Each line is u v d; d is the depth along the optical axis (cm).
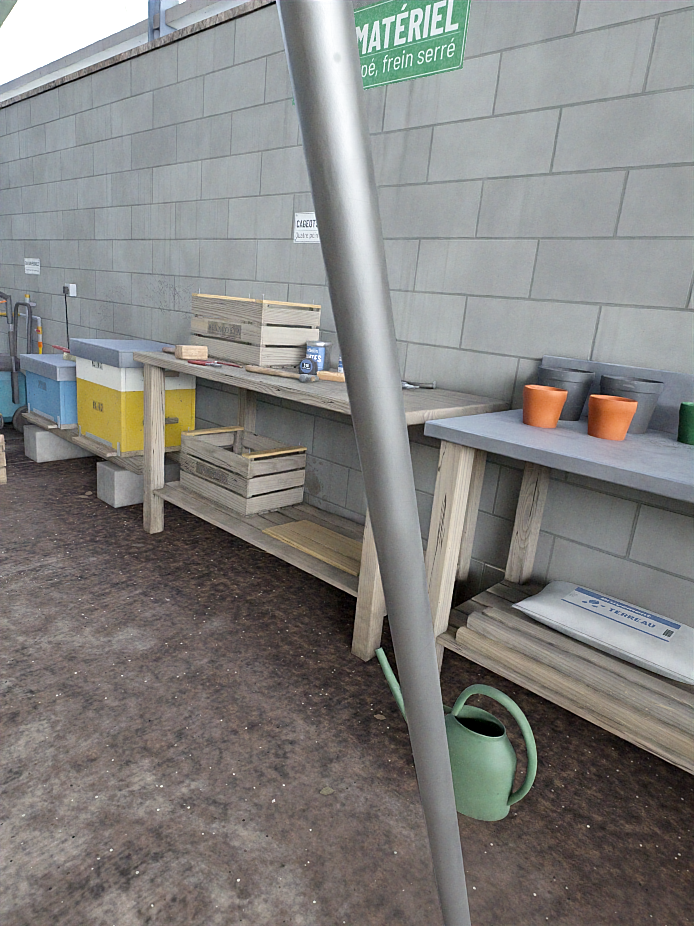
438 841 65.1
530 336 208.8
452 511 162.0
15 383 417.6
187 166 327.1
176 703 167.1
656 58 172.0
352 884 119.6
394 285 244.9
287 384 205.0
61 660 181.1
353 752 155.1
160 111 336.9
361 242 32.3
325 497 289.5
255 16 277.0
